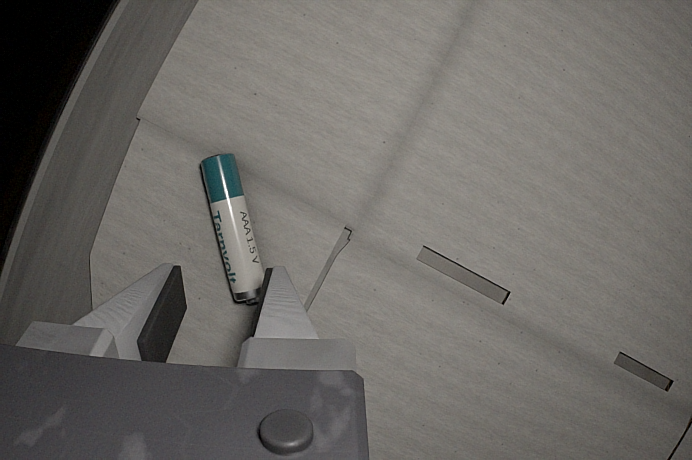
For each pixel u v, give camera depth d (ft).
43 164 0.525
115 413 0.183
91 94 0.519
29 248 0.530
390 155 0.508
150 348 0.333
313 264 0.514
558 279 0.509
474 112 0.503
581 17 0.494
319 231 0.512
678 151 0.499
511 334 0.514
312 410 0.193
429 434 0.521
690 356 0.511
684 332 0.509
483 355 0.515
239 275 0.480
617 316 0.510
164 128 0.511
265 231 0.513
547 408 0.517
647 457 0.518
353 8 0.500
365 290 0.514
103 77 0.518
